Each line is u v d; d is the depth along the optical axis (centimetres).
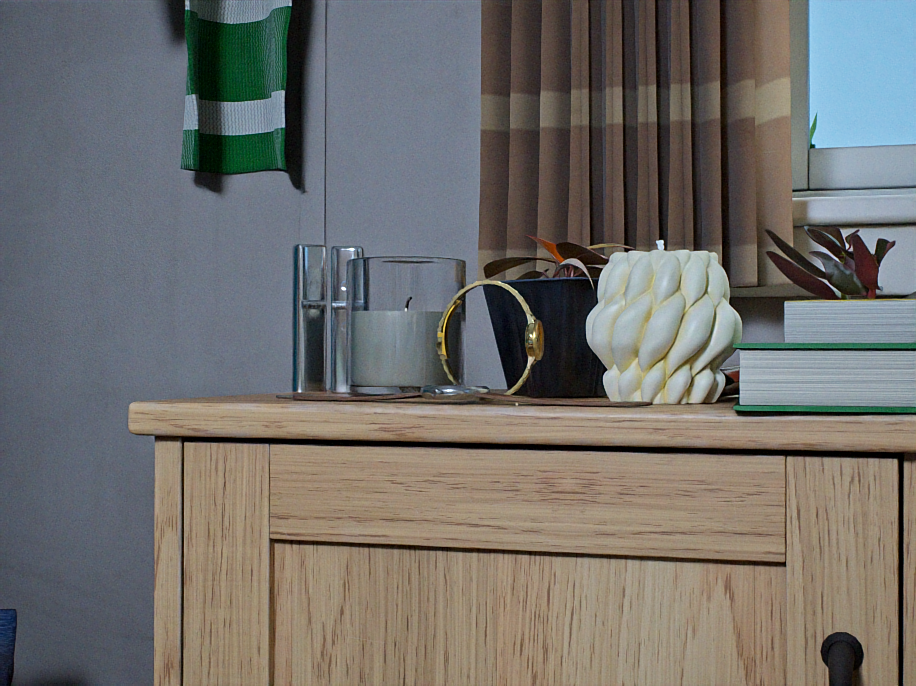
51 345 127.7
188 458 79.7
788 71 98.6
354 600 77.4
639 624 72.5
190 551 79.6
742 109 99.9
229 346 122.3
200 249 123.2
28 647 128.1
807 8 113.9
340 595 77.6
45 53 128.3
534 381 88.1
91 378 126.4
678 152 101.0
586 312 86.5
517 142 104.8
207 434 78.1
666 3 103.3
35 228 128.4
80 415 126.7
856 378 67.5
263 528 78.2
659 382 76.8
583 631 73.4
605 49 103.6
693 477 71.0
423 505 75.4
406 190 117.4
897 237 104.3
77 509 126.7
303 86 120.1
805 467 69.3
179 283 123.8
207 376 122.9
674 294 76.8
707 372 77.5
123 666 125.1
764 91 101.4
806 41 113.8
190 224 123.5
